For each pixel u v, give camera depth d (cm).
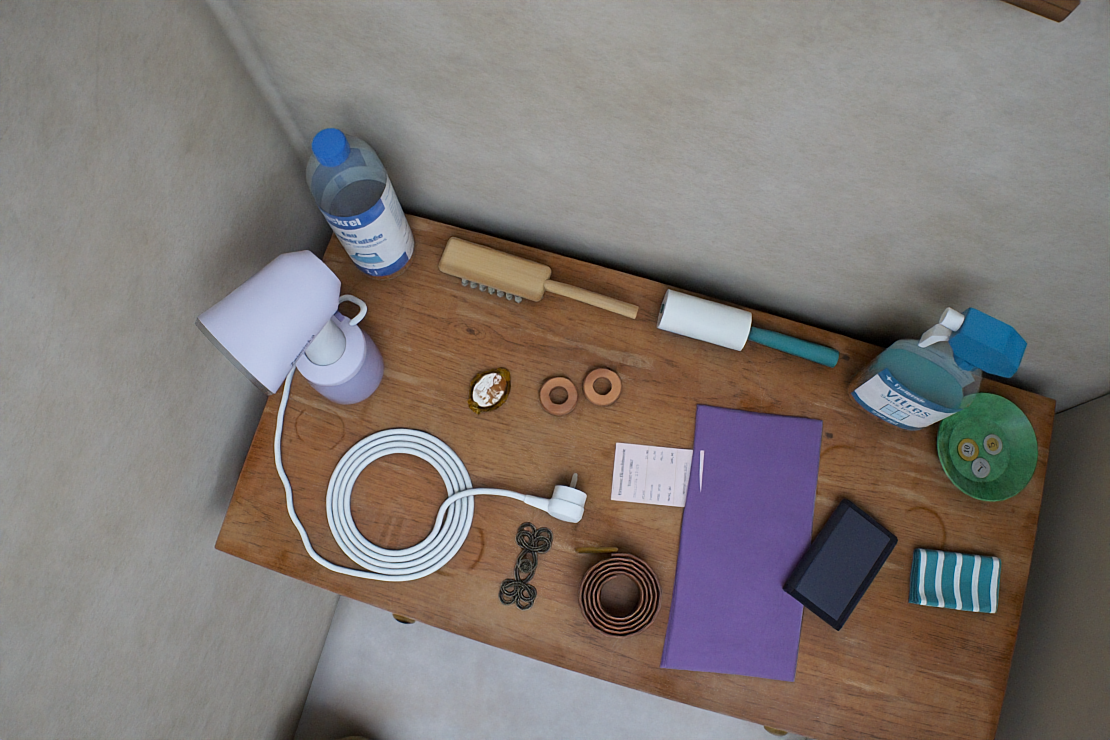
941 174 64.5
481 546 92.6
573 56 65.5
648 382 96.9
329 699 168.2
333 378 88.2
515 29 64.2
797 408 95.7
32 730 72.0
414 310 100.0
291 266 73.0
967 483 91.3
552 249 106.1
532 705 167.1
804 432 94.5
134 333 74.7
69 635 75.4
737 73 61.1
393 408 96.9
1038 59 48.8
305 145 97.0
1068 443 98.9
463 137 84.3
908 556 90.8
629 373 97.3
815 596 88.0
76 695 78.9
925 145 61.6
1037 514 91.5
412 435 96.0
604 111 72.0
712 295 104.4
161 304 78.0
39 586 68.9
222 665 117.5
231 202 85.7
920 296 86.2
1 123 51.0
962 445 93.1
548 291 100.1
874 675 87.6
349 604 173.4
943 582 88.9
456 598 91.1
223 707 121.8
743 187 77.0
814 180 71.8
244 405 103.2
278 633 139.6
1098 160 55.7
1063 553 92.7
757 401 96.0
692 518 92.3
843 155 66.7
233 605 116.3
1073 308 77.2
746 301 102.8
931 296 85.3
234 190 85.6
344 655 170.6
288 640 146.2
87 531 74.8
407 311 100.0
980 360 71.8
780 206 78.1
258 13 71.9
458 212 103.6
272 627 135.7
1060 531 94.9
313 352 84.6
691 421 95.6
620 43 62.0
